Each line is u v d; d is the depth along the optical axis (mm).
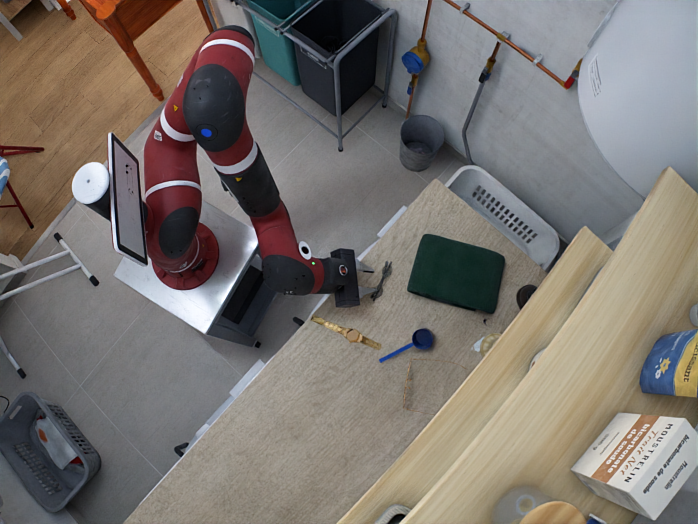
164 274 1431
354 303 1214
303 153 2373
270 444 1244
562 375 574
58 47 2551
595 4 1086
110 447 2086
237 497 1213
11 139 2423
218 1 1954
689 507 459
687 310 589
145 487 2049
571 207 1968
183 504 1207
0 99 2486
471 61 1696
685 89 591
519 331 904
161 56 2507
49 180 2363
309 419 1257
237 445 1243
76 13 2605
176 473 1225
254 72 2337
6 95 2490
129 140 2398
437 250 1291
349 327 1306
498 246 1349
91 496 2032
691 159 677
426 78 2003
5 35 2595
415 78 1978
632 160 800
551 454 554
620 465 457
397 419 1256
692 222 615
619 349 580
